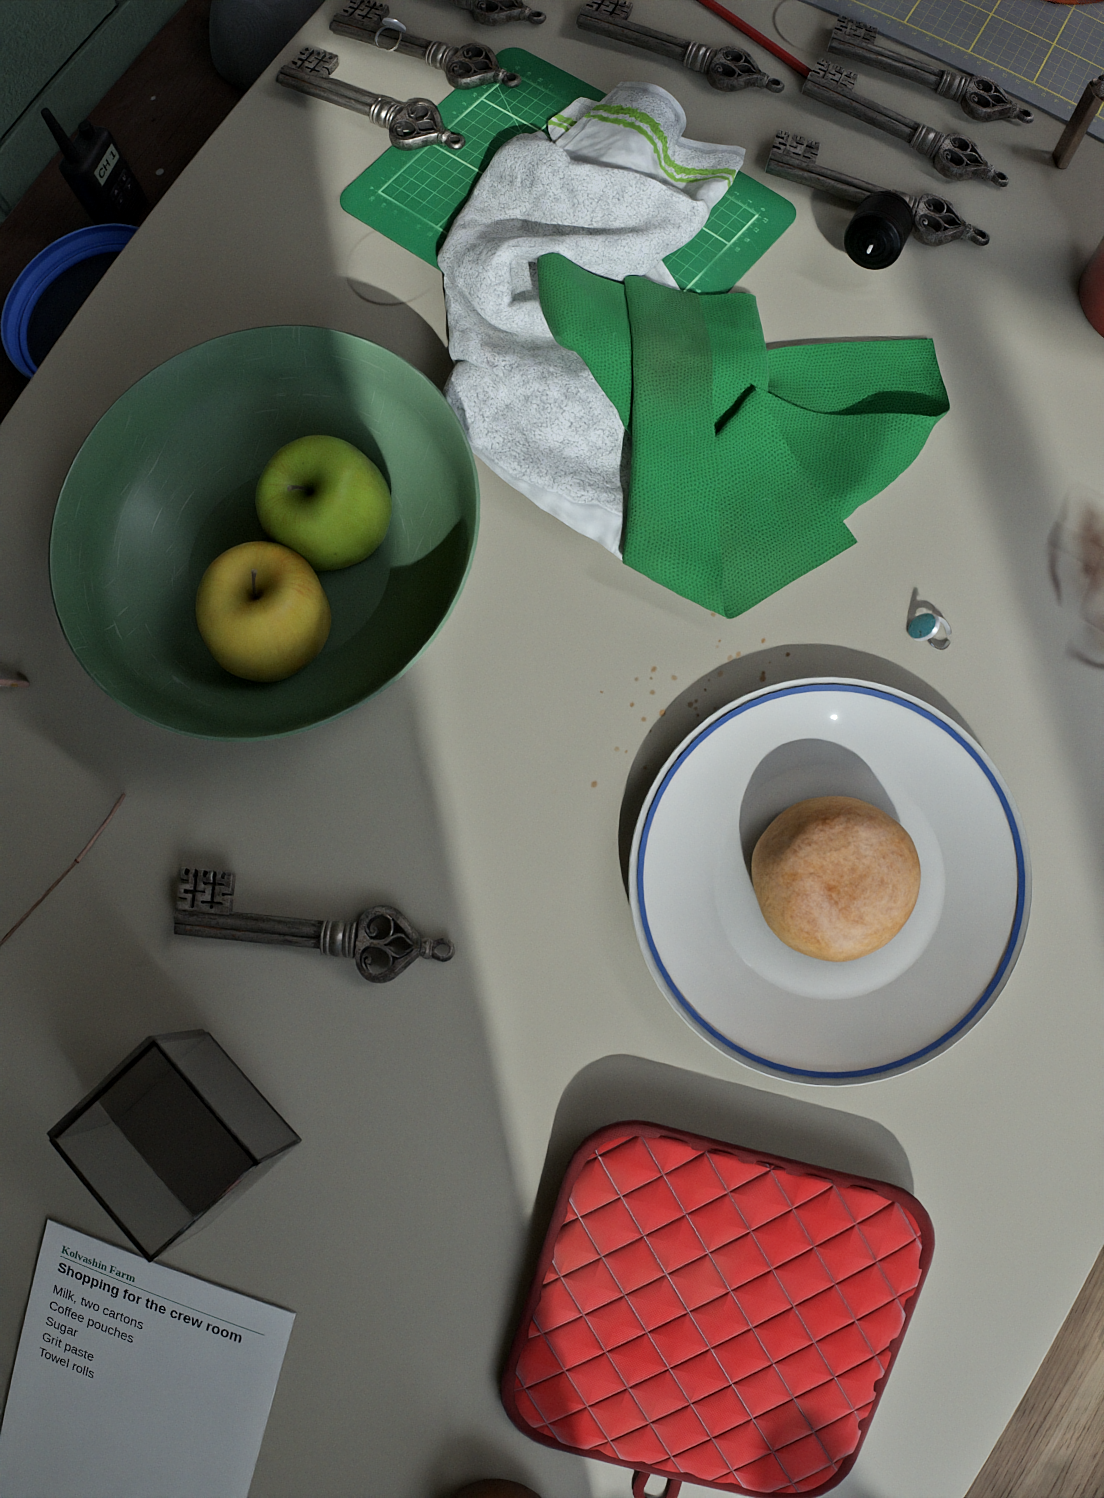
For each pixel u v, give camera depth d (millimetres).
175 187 675
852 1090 558
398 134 665
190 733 531
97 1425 531
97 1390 535
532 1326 526
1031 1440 775
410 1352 540
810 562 599
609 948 576
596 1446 519
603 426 605
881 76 675
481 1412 533
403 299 650
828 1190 523
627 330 601
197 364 580
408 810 593
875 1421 524
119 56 1052
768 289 644
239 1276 550
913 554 610
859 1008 559
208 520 621
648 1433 517
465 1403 534
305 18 958
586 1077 564
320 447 556
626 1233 527
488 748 598
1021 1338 529
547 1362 523
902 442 604
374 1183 557
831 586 608
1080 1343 788
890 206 606
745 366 612
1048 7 683
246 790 598
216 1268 551
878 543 612
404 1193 556
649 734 596
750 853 578
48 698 612
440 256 626
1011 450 620
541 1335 525
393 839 590
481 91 677
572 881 583
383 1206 555
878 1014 556
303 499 561
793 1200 523
